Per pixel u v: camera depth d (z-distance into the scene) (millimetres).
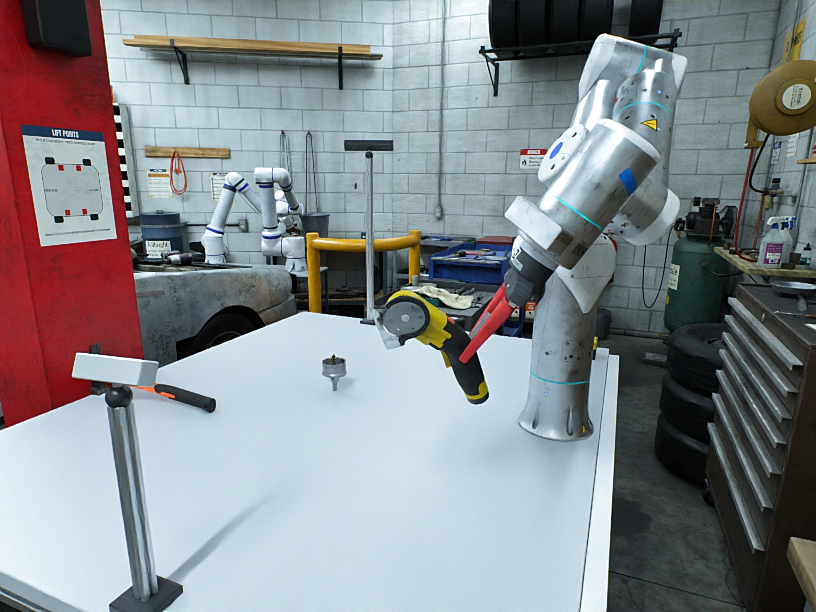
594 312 1017
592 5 3797
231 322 2926
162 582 655
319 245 3254
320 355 1551
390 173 5372
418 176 5270
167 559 712
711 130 4239
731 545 1798
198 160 5093
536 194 4873
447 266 3000
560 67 4555
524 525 789
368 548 737
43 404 1261
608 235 4598
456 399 1245
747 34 4011
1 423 1817
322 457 978
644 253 4636
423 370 1435
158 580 659
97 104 1286
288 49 4638
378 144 1743
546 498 858
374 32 5021
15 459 961
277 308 3339
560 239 673
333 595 653
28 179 1154
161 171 5071
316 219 4970
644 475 2528
